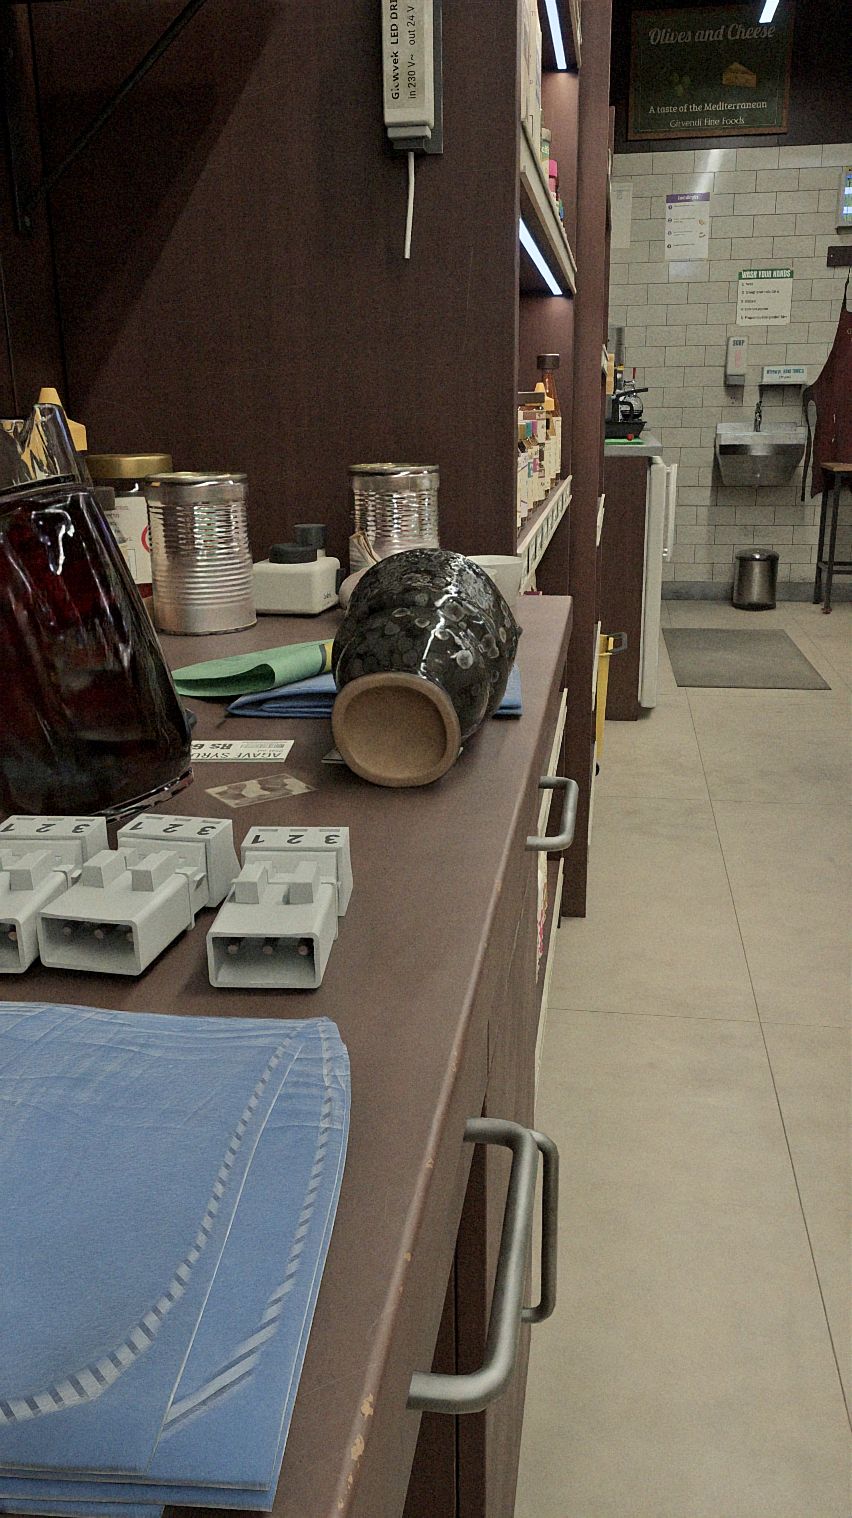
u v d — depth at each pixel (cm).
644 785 330.1
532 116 123.6
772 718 397.3
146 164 96.7
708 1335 135.8
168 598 83.9
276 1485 17.4
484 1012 35.2
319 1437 18.6
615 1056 193.8
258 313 98.7
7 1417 17.8
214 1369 18.8
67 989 33.1
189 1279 20.5
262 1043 28.3
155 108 95.3
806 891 257.6
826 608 585.0
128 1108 25.5
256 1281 20.7
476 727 52.4
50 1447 17.3
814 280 579.5
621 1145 170.6
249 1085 26.3
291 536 103.8
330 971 33.9
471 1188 66.6
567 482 195.9
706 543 623.9
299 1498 17.6
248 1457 17.3
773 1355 132.8
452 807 47.6
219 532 82.5
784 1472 118.3
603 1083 186.2
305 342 98.8
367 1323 20.9
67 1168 23.4
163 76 94.5
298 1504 17.5
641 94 566.9
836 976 219.6
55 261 100.2
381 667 50.0
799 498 610.0
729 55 556.5
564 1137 172.7
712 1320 138.0
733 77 558.8
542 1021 173.9
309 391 99.9
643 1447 121.4
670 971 222.4
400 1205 24.0
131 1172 23.4
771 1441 121.9
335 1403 19.3
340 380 99.3
